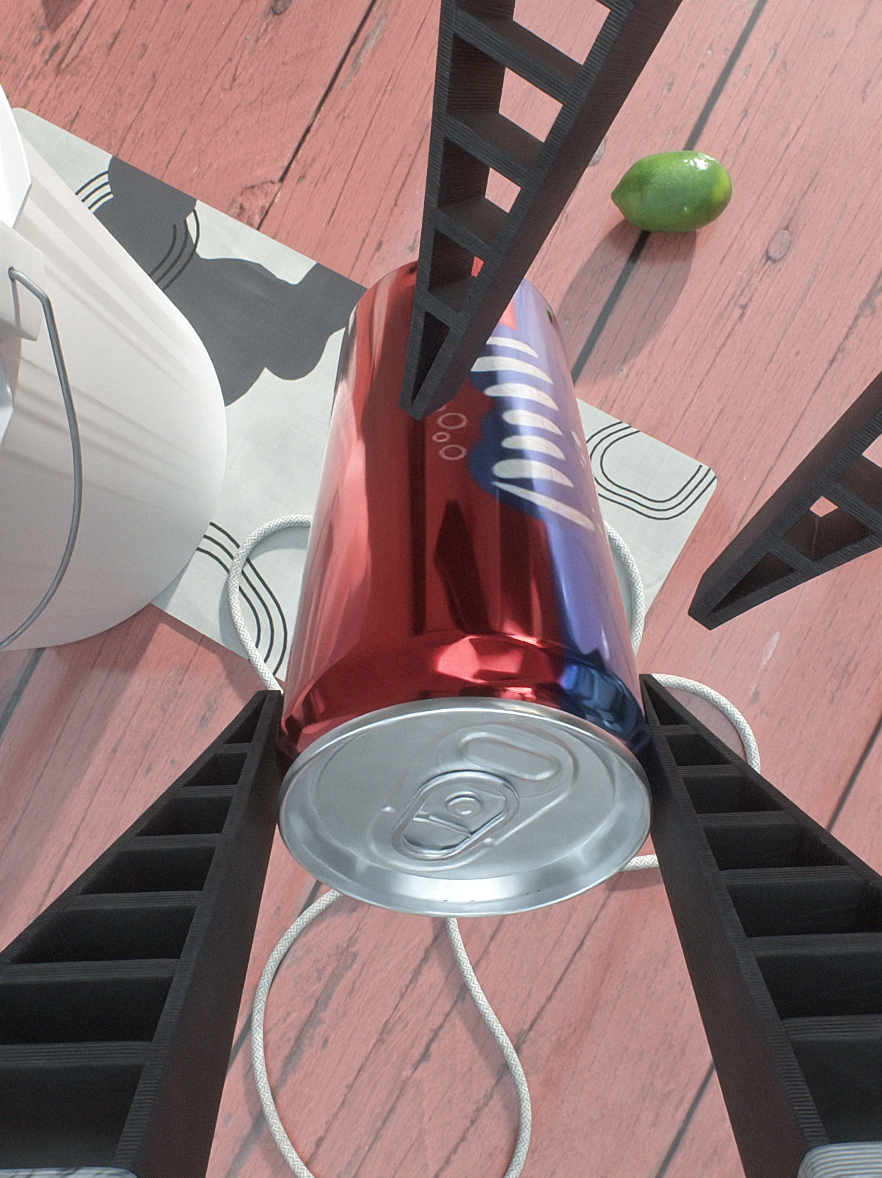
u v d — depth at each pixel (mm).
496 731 119
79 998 98
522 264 123
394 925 546
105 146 598
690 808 116
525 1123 524
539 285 565
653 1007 529
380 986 544
